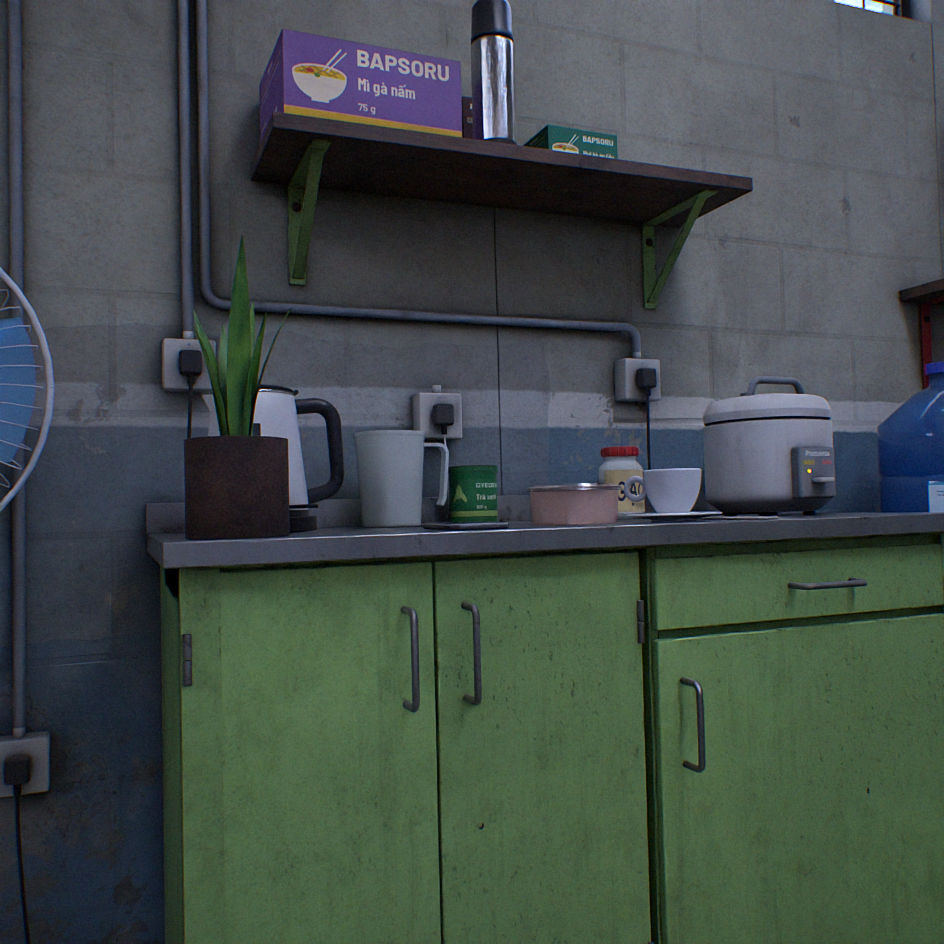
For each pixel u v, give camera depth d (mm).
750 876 1330
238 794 1063
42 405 1446
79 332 1471
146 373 1507
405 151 1468
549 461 1781
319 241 1627
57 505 1448
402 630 1147
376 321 1660
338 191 1644
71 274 1470
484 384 1736
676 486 1358
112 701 1466
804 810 1372
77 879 1435
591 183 1638
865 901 1409
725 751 1323
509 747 1195
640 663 1276
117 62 1510
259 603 1082
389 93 1455
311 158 1445
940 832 1474
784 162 2035
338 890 1103
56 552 1444
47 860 1421
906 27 2195
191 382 1471
